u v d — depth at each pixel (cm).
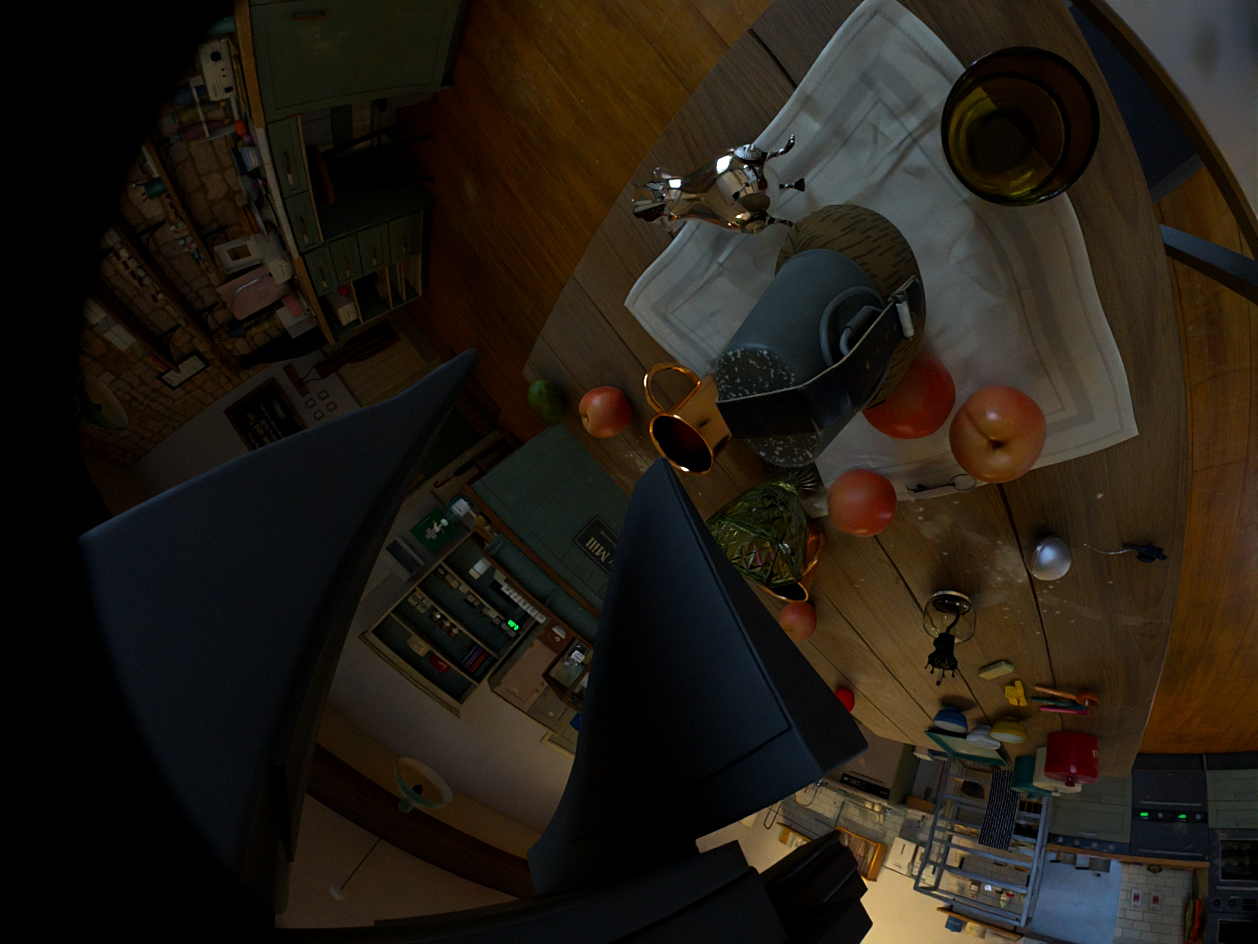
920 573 48.9
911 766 324.7
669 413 36.0
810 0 16.8
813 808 354.9
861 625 67.2
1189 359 66.5
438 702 222.3
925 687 73.8
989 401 24.9
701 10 68.4
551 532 174.7
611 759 6.1
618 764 5.9
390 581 244.9
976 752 91.9
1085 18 27.6
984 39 14.6
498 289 190.9
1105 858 143.3
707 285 35.9
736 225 23.7
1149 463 24.7
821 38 18.4
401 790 100.1
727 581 6.8
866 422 37.5
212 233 87.1
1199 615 102.0
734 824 381.3
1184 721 141.4
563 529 179.5
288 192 83.9
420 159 149.9
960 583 46.2
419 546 270.1
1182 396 20.5
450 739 237.8
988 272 23.6
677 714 5.8
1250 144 11.3
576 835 5.6
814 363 11.7
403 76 86.6
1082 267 20.0
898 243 17.4
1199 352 64.1
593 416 50.1
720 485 58.5
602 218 127.7
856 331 12.9
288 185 81.9
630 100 92.9
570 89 96.6
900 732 108.3
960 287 25.3
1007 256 22.3
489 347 242.8
